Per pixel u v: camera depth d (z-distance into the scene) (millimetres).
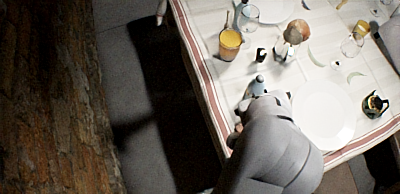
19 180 530
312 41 1007
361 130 862
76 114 1148
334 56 982
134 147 1598
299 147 250
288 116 344
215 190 278
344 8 1088
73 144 1007
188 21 1030
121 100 1715
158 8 1167
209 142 1613
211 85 923
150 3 2033
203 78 933
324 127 862
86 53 1589
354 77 947
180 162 1566
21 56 700
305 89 907
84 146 1116
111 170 1340
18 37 713
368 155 1562
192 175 1537
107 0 2059
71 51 1290
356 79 944
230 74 946
